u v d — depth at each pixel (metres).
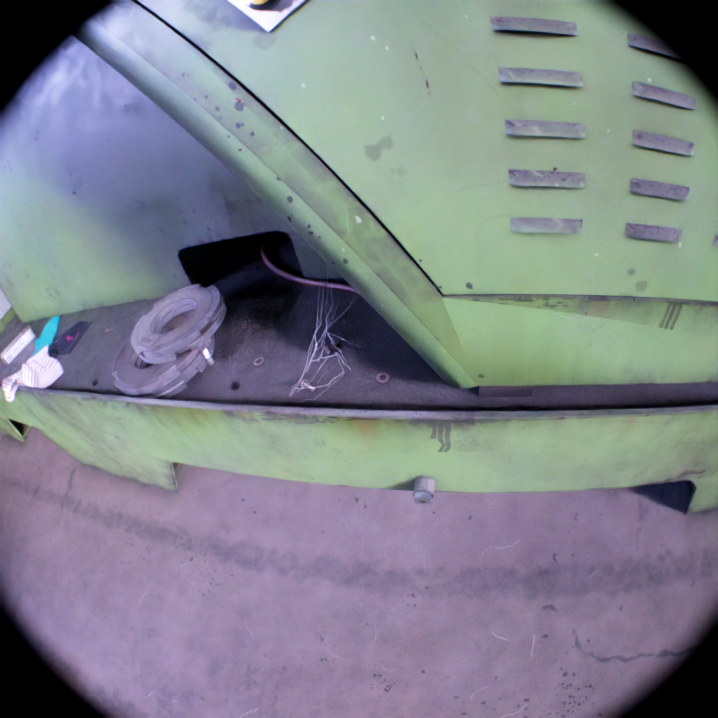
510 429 0.361
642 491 0.521
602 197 0.217
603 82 0.159
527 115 0.193
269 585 0.555
